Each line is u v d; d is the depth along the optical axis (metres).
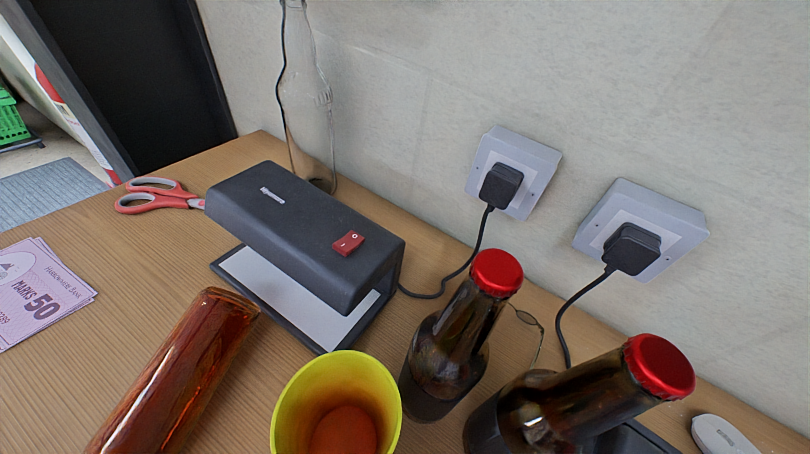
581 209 0.345
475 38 0.304
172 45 0.548
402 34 0.342
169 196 0.443
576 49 0.265
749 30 0.208
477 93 0.334
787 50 0.204
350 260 0.284
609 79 0.264
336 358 0.219
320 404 0.263
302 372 0.204
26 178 1.523
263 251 0.301
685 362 0.130
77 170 1.613
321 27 0.396
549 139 0.321
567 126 0.304
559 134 0.312
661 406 0.349
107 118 0.521
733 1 0.204
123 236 0.392
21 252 0.354
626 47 0.247
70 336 0.304
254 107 0.585
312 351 0.325
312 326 0.337
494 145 0.320
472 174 0.356
